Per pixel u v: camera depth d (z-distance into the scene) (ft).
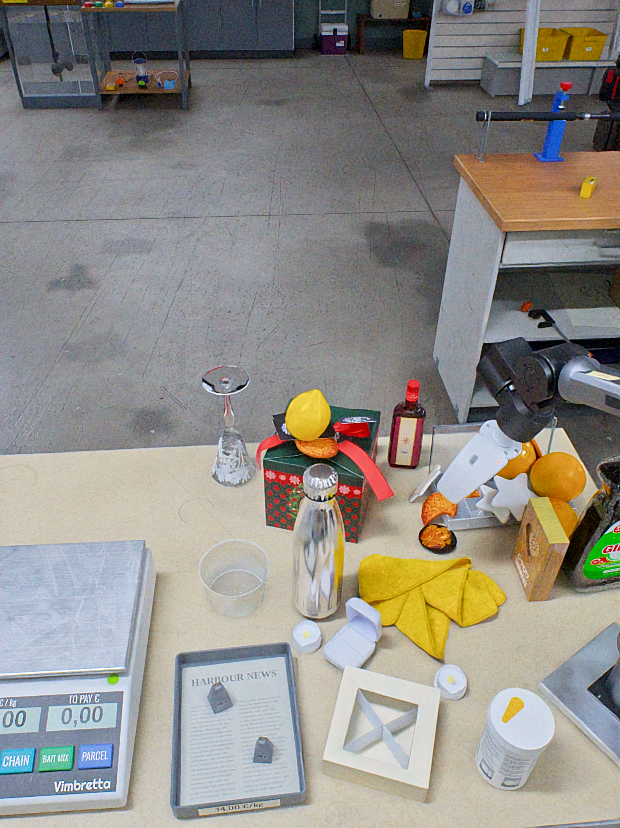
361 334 10.533
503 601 3.164
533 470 3.462
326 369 9.803
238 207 14.348
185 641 3.010
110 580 2.905
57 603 2.813
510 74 20.965
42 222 13.697
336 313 11.016
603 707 2.735
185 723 2.714
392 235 13.323
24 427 8.764
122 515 3.585
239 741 2.660
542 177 7.645
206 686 2.836
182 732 2.686
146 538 3.465
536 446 3.524
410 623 3.027
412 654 2.968
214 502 3.662
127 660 2.627
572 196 7.216
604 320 8.269
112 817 2.456
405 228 13.580
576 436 8.693
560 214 6.846
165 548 3.415
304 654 2.964
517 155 8.213
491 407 8.778
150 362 9.913
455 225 8.645
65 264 12.287
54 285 11.681
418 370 9.798
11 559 2.988
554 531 2.961
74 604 2.810
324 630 3.057
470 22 21.090
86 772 2.439
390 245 12.976
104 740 2.495
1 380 9.549
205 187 15.211
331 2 25.612
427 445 4.029
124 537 3.469
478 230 7.776
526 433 2.850
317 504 2.650
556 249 7.195
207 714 2.743
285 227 13.582
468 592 3.135
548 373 2.555
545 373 2.551
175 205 14.411
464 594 3.137
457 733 2.700
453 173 15.989
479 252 7.777
